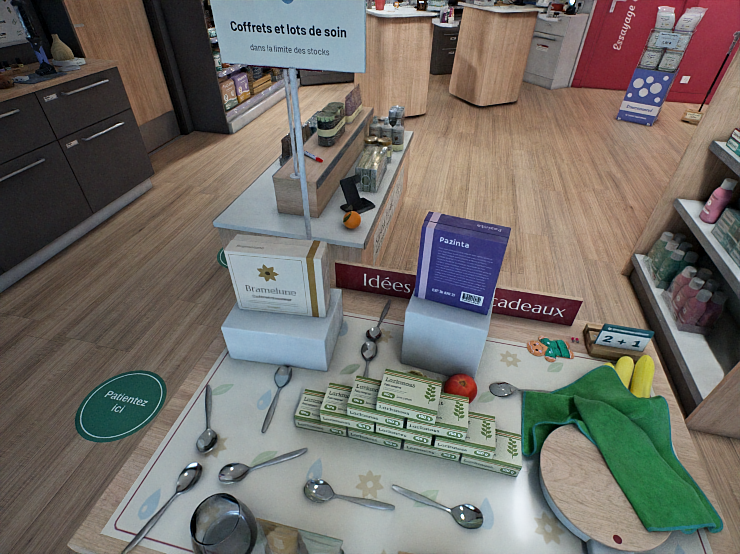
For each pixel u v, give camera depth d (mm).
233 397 808
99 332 1975
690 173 1972
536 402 799
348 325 968
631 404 716
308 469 699
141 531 618
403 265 2434
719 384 1461
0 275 2104
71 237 2538
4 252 2106
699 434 1607
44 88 2165
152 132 3660
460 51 4868
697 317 1765
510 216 2905
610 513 610
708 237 1776
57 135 2284
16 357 1848
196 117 4036
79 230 2586
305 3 715
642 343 871
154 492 666
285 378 844
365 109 2526
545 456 677
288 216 1854
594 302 2205
